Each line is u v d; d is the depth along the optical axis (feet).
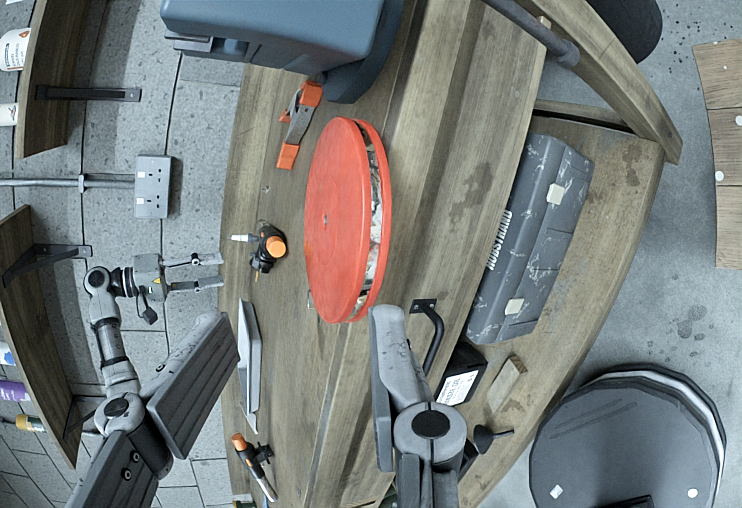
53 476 2.478
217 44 0.598
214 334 0.370
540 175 1.974
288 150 1.503
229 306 2.819
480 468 3.146
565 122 2.480
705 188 1.829
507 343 3.039
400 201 0.847
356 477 1.590
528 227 2.113
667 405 1.492
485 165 1.077
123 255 2.267
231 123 2.295
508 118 1.037
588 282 2.327
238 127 2.250
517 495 3.310
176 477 3.475
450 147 0.984
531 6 0.892
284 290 1.641
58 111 1.423
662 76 2.031
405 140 0.779
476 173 1.073
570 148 1.998
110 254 2.203
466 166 1.042
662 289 2.211
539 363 2.690
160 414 0.241
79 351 2.305
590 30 1.013
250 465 1.887
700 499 1.062
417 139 0.792
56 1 0.881
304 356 1.324
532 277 2.374
